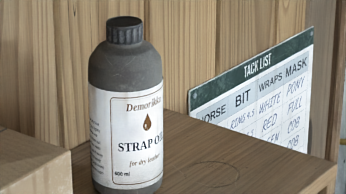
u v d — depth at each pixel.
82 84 0.946
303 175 0.900
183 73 1.086
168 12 1.033
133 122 0.816
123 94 0.804
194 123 1.013
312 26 1.312
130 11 0.979
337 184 3.570
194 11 1.073
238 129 1.212
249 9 1.170
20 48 0.861
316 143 1.422
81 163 0.923
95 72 0.810
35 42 0.876
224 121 1.178
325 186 0.913
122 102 0.807
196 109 1.119
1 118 0.863
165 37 1.040
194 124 1.011
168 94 1.072
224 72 1.152
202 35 1.099
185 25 1.065
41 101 0.903
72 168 0.913
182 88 1.092
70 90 0.933
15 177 0.673
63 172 0.714
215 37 1.123
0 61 0.844
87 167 0.915
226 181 0.889
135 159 0.831
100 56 0.809
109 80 0.803
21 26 0.855
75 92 0.940
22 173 0.679
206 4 1.089
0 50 0.841
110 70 0.800
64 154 0.711
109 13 0.952
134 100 0.808
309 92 1.352
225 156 0.939
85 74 0.946
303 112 1.352
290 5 1.252
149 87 0.812
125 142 0.823
